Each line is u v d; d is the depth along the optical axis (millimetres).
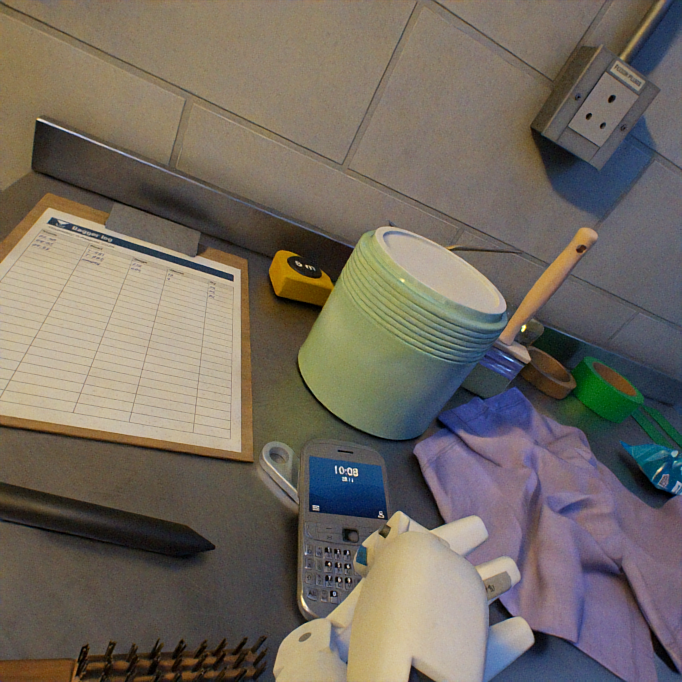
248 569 274
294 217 626
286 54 511
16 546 229
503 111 579
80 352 339
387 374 387
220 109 535
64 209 478
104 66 495
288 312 531
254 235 598
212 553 271
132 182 538
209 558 268
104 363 342
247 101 534
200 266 514
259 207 580
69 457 277
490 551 364
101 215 502
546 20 525
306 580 270
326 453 340
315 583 270
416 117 569
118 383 333
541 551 366
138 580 242
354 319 388
